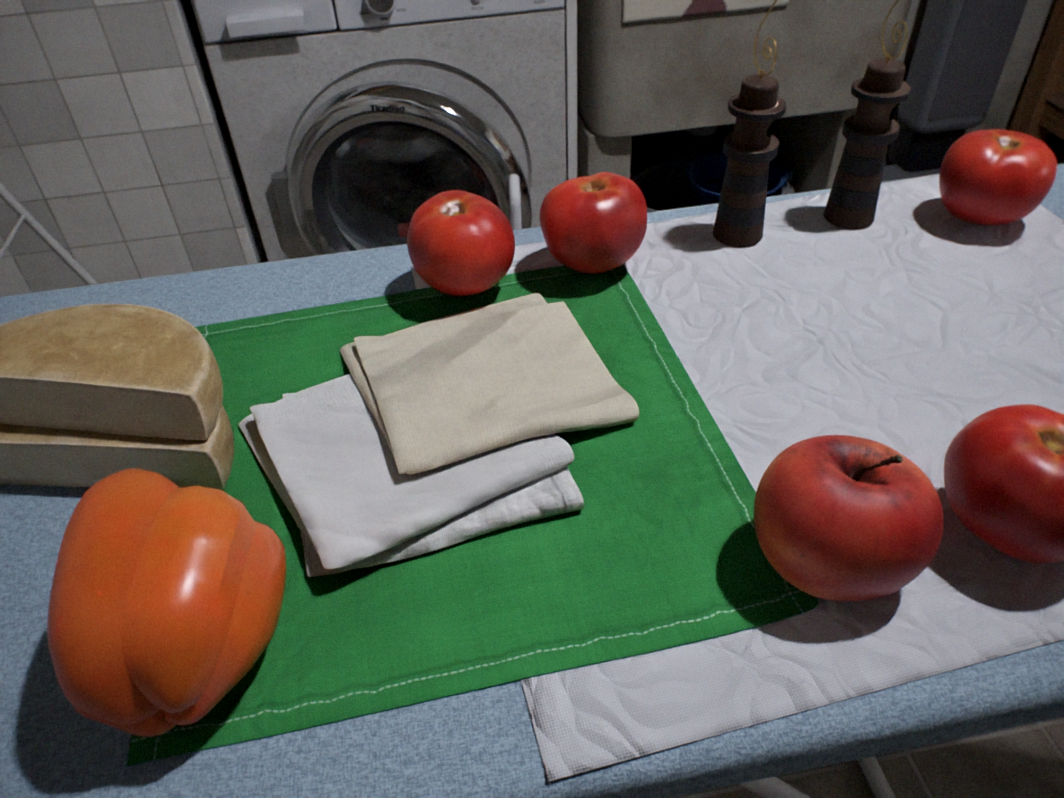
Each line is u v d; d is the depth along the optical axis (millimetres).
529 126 1508
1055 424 321
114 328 396
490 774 284
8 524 379
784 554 309
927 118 2087
